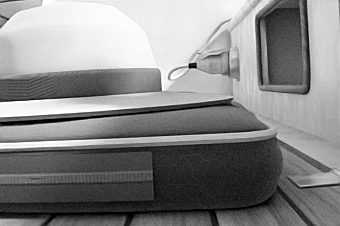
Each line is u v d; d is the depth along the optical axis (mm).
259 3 1000
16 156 282
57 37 394
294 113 738
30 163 281
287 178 367
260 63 1029
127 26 427
